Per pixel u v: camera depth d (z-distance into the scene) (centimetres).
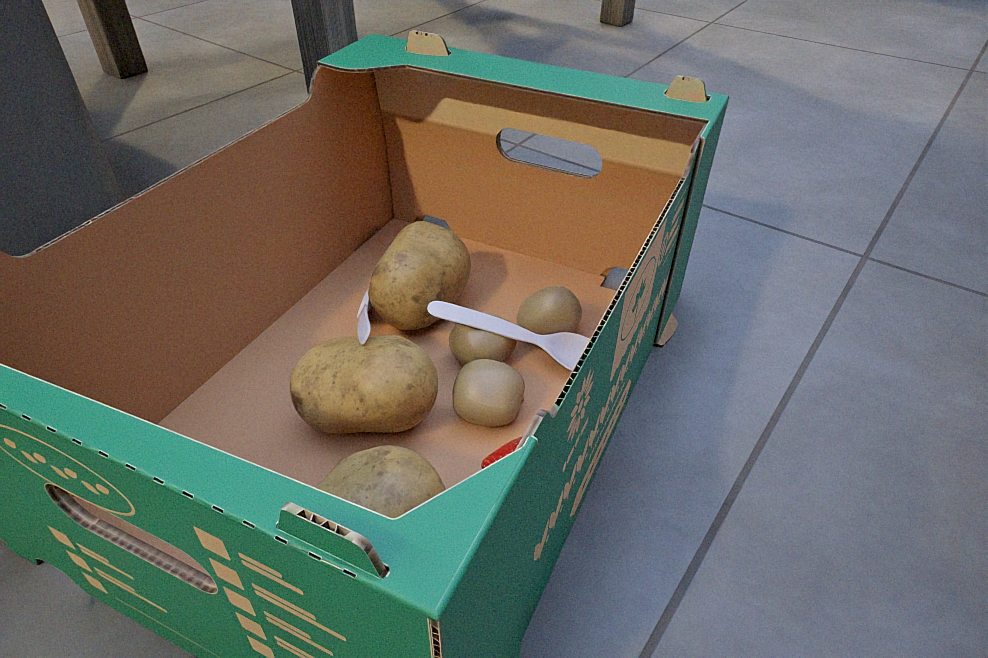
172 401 47.8
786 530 41.5
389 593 19.3
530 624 36.8
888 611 37.7
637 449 46.1
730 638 36.4
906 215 69.7
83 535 30.6
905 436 47.3
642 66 102.1
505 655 30.8
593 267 60.6
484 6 125.1
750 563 39.7
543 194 58.4
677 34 113.5
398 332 54.7
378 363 42.3
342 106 55.4
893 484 44.2
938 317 57.2
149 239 41.9
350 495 35.4
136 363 43.9
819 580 39.0
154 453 23.0
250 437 46.3
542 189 58.1
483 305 57.5
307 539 20.3
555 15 121.3
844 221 68.8
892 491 43.7
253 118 86.7
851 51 107.2
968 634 36.8
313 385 43.3
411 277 50.2
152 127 84.2
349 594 20.6
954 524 42.0
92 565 33.4
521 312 51.6
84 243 38.1
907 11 123.0
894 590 38.6
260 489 21.9
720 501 43.0
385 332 54.7
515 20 118.9
